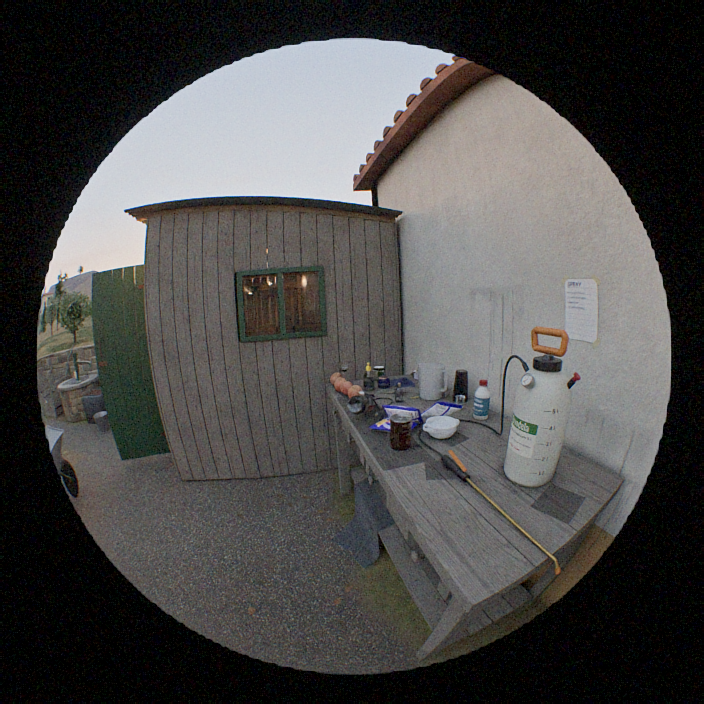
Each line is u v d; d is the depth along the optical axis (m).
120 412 2.020
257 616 0.830
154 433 2.259
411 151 1.646
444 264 1.545
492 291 1.180
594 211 0.549
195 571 1.047
